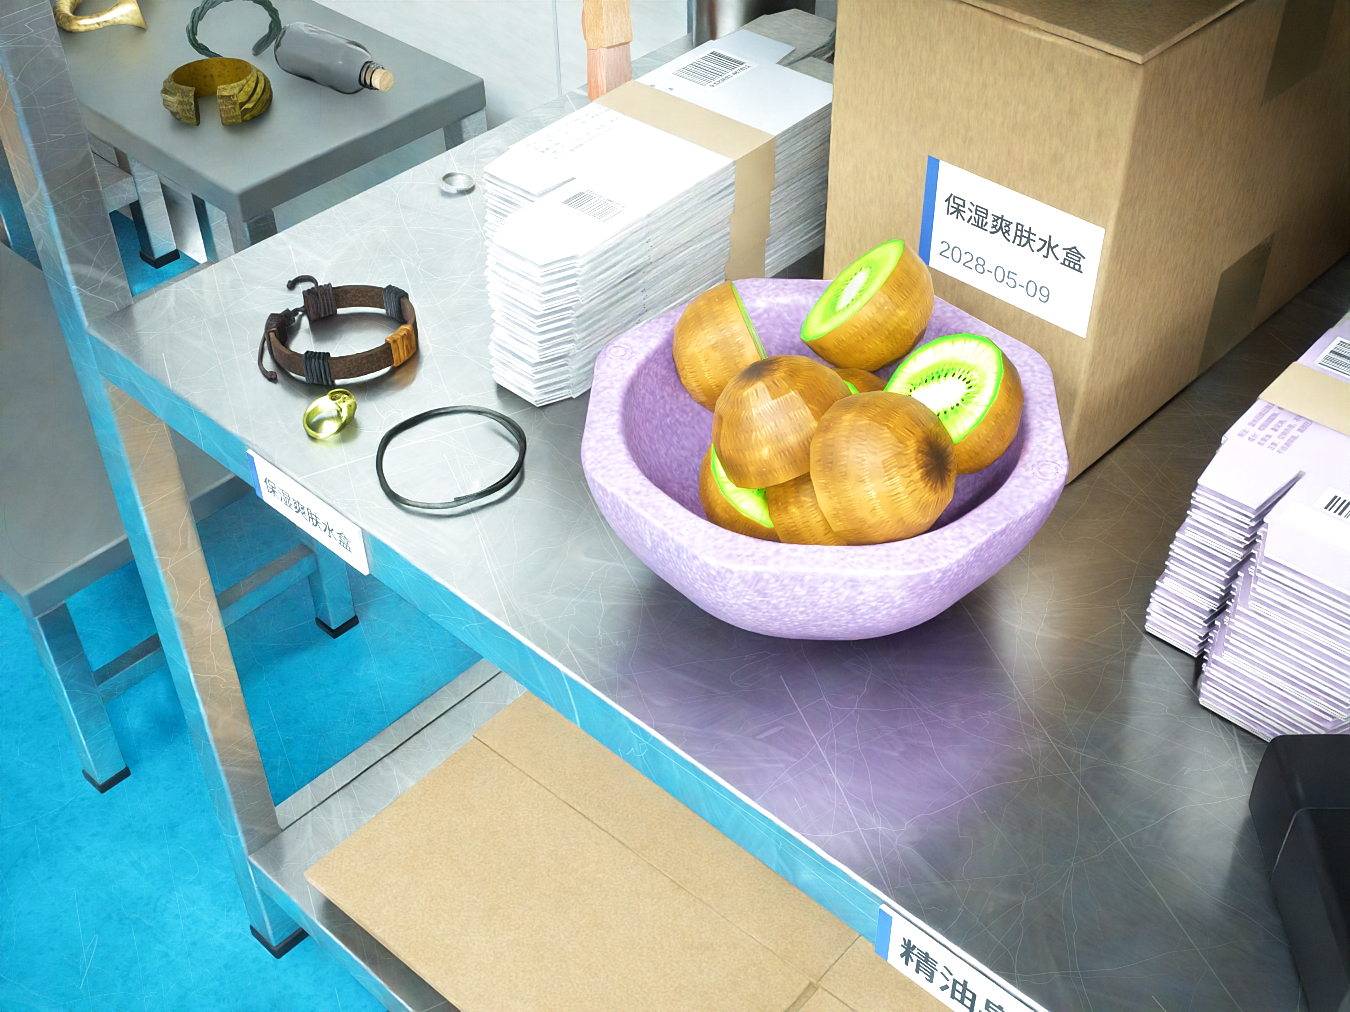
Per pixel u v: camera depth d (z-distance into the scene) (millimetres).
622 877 1037
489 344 793
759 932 1005
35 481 1238
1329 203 782
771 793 582
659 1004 968
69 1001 1150
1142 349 695
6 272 1459
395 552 685
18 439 1277
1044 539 680
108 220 795
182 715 1350
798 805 578
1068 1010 515
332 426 747
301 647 1407
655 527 579
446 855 1053
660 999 971
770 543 568
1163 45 581
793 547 566
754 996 971
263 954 1176
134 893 1218
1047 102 611
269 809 1090
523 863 1047
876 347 633
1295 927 522
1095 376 671
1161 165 624
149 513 897
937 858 560
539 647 639
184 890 1219
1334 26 685
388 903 1026
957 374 610
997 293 675
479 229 873
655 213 730
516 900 1026
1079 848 562
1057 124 613
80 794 1290
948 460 567
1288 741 541
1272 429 601
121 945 1184
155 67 1270
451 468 723
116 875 1230
